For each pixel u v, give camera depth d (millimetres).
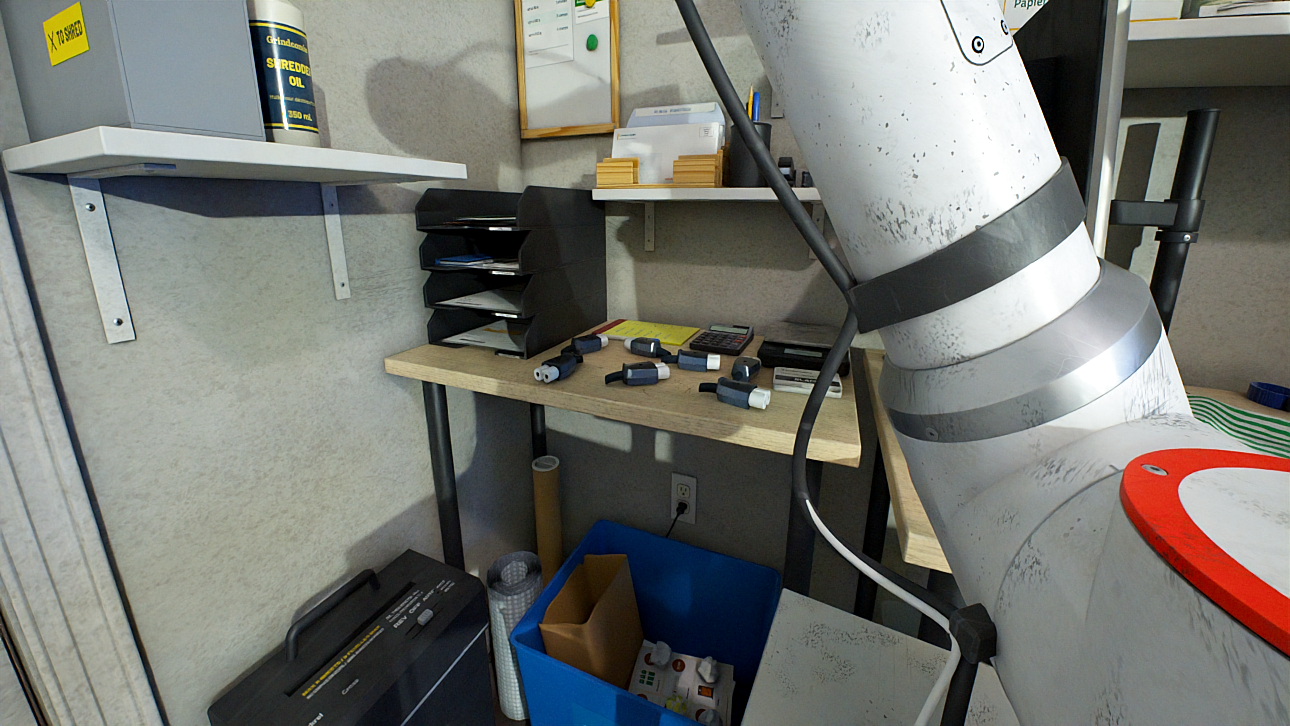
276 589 696
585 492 1315
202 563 602
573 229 936
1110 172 295
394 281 851
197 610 600
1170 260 665
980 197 166
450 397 1011
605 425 1238
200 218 570
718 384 646
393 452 882
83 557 482
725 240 1006
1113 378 157
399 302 865
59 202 453
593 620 917
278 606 701
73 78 361
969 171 165
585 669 917
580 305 991
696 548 1092
